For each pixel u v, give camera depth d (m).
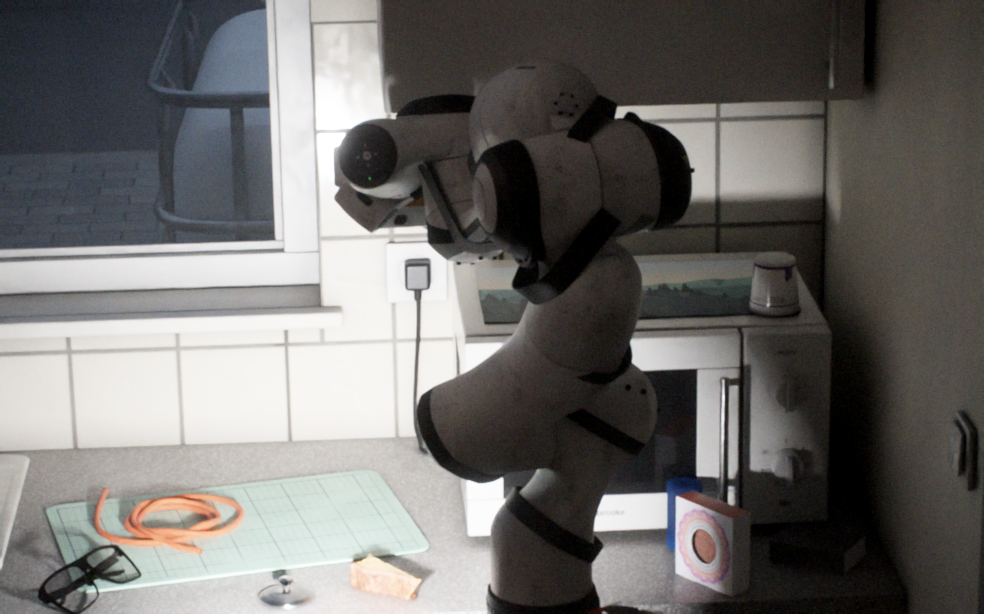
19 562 3.602
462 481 3.746
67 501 3.801
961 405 3.128
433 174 3.148
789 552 3.546
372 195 3.170
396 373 3.992
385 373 3.990
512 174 2.743
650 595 3.469
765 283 3.612
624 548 3.613
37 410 3.977
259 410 3.995
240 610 3.447
